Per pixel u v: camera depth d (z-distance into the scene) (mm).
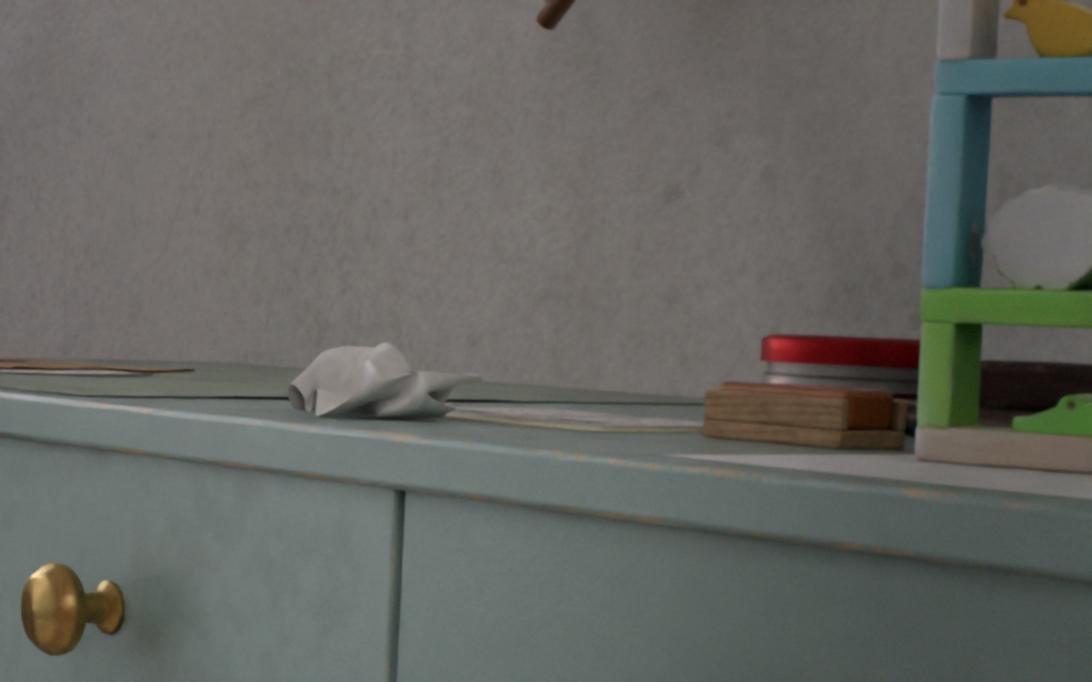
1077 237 748
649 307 1314
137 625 970
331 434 862
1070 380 947
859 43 1199
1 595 1053
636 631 751
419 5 1463
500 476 792
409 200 1472
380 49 1492
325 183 1537
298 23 1557
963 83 765
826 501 684
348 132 1518
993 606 646
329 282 1535
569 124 1362
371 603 853
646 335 1316
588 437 854
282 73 1571
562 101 1366
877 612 677
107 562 987
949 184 768
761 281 1251
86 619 975
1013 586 641
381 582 848
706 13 1279
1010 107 1130
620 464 749
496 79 1409
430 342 1458
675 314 1299
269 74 1582
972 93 764
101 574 990
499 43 1407
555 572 779
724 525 715
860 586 681
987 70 760
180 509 945
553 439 833
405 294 1476
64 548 1012
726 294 1270
